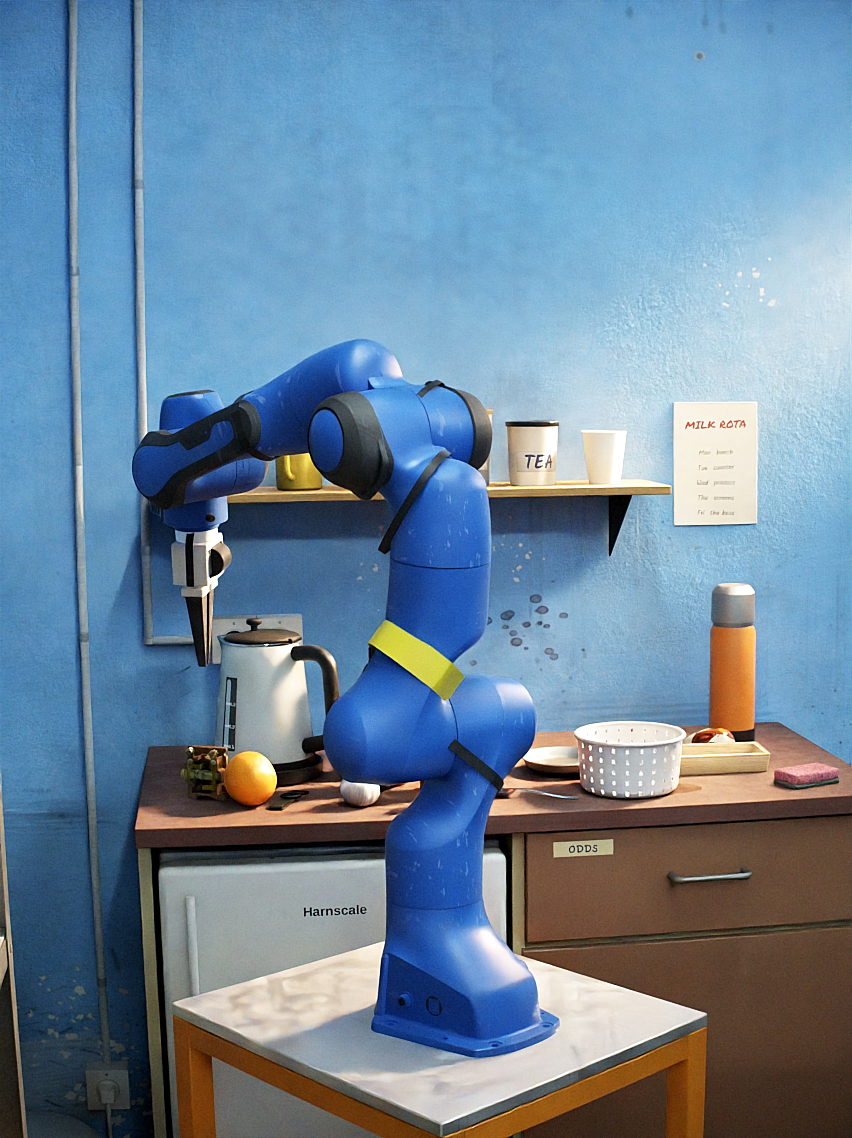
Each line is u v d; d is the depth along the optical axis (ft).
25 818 9.321
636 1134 8.113
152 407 9.163
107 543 9.213
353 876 7.762
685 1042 6.230
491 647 9.555
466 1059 5.909
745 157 9.429
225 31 8.981
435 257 9.270
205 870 7.677
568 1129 8.062
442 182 9.228
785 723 9.835
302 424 6.502
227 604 9.336
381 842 8.030
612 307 9.428
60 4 8.847
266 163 9.093
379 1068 5.836
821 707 9.853
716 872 8.014
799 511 9.701
